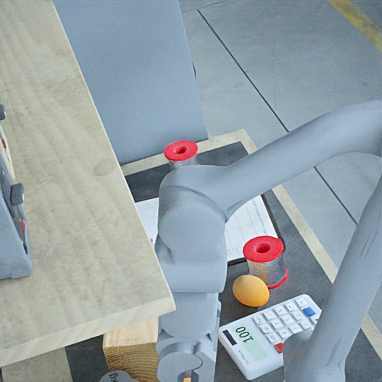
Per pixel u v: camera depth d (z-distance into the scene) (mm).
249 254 1356
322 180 3043
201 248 897
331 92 3472
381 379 1199
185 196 877
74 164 916
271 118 3404
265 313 1309
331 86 3507
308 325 1278
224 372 1258
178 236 885
